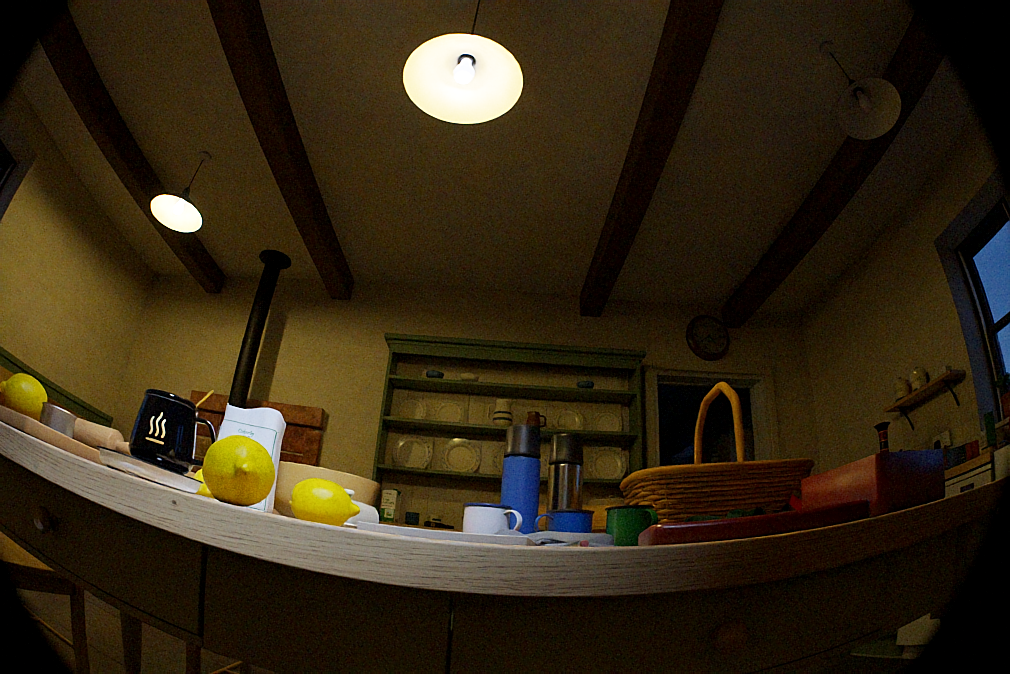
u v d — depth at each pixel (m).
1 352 1.790
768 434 3.175
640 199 2.370
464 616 0.371
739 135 2.060
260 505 0.766
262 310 3.185
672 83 1.691
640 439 2.936
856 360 2.755
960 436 1.583
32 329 2.125
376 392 3.287
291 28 1.684
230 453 0.398
